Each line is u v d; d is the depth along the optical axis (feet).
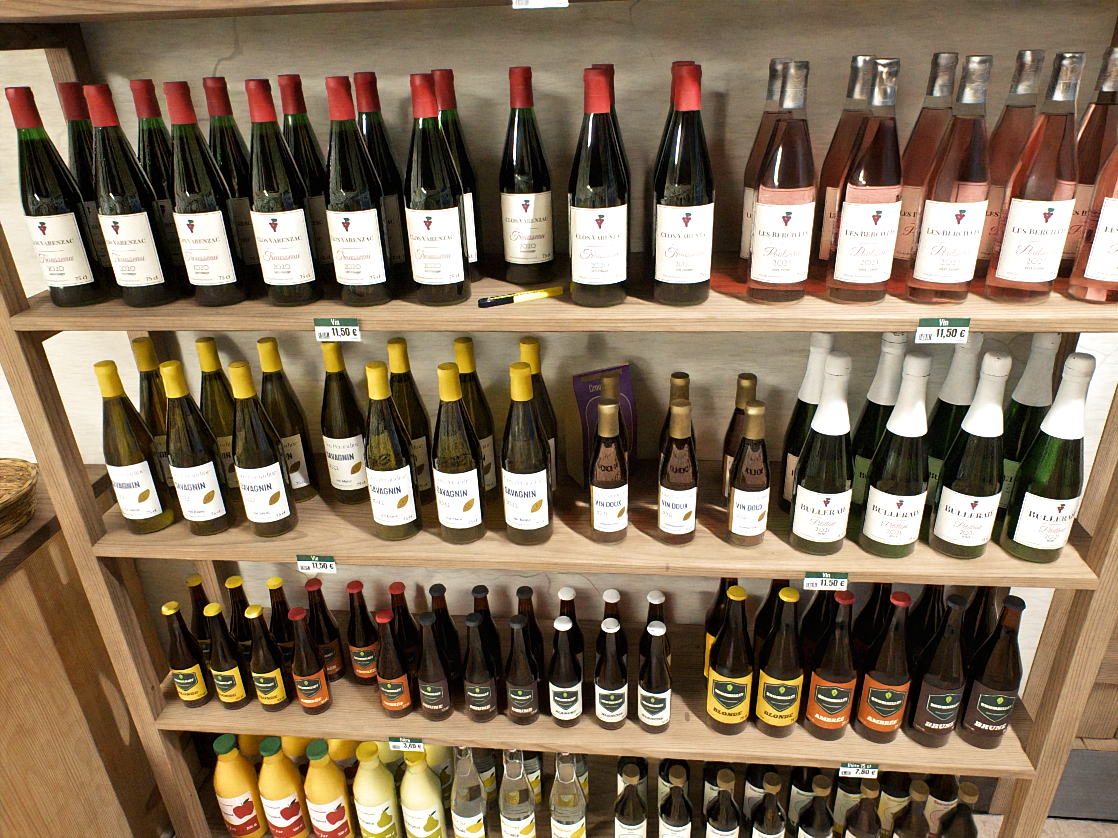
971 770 4.431
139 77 4.319
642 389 4.845
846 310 3.429
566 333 4.733
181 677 4.880
